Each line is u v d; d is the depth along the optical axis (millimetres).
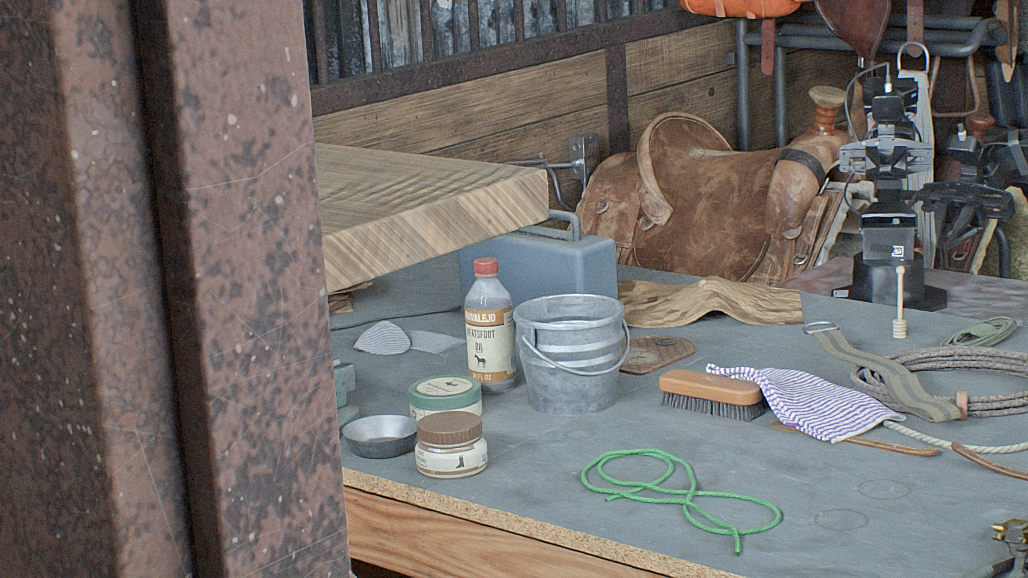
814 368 2676
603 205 4412
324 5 3940
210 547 495
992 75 5121
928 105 4473
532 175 688
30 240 471
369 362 2824
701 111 4953
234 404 488
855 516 2146
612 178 4433
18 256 477
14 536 511
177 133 462
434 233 650
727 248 4167
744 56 4977
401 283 3260
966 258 4606
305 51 491
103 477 476
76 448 481
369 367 2800
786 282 3448
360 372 2778
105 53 457
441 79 4138
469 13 4225
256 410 494
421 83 4089
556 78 4457
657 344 2812
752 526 2135
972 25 4623
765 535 2108
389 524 2387
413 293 3192
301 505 512
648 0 4851
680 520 2163
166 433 488
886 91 3032
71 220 458
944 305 3226
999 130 5155
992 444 2344
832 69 5453
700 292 2970
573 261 2808
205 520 494
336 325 3028
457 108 4196
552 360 2511
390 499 2374
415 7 4171
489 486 2301
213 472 487
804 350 2761
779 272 4072
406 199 656
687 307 2955
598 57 4573
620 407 2560
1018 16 4986
